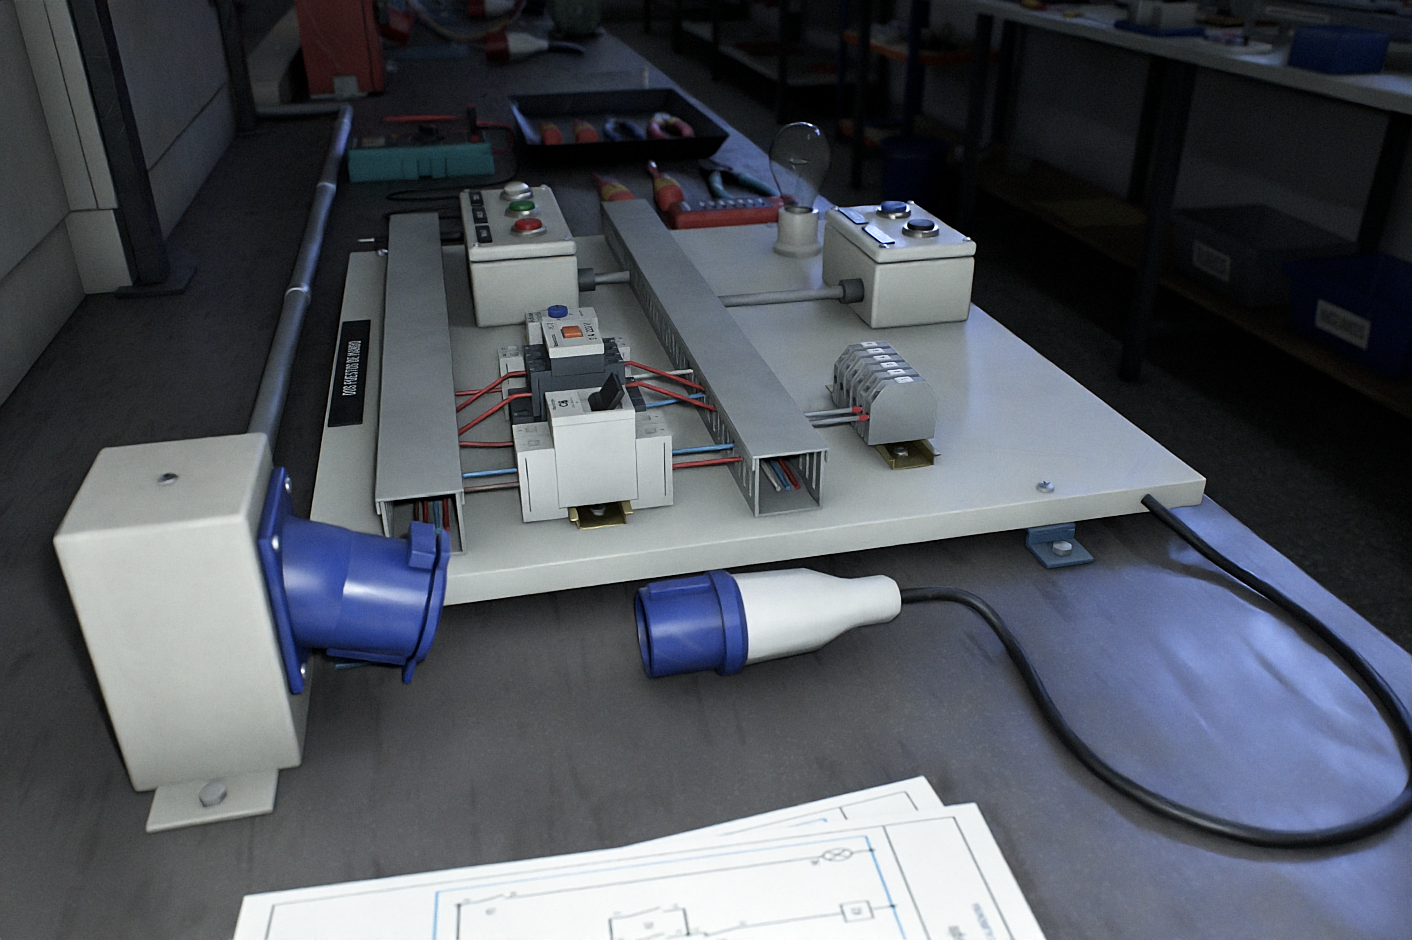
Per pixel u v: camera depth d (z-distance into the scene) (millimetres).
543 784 489
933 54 4757
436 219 1040
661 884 439
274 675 473
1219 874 443
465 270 1031
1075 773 493
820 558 650
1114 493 658
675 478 673
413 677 555
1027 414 751
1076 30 2978
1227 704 534
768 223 1153
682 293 853
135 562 436
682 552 607
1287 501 2417
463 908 429
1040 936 416
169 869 448
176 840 461
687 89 7101
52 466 755
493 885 439
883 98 6134
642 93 1871
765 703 536
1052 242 4122
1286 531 2307
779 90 5984
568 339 663
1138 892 436
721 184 1408
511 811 475
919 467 685
